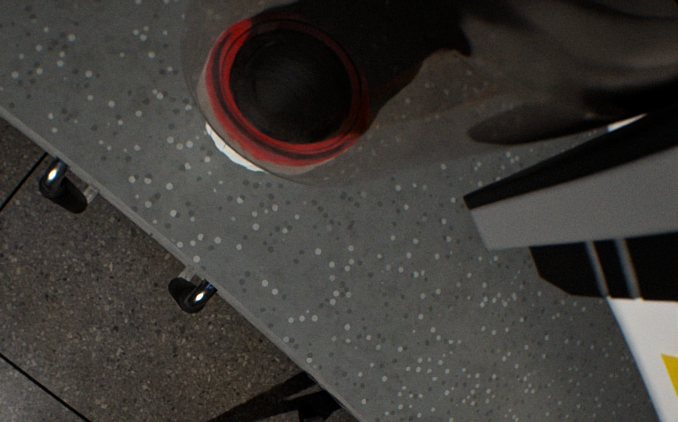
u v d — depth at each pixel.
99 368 1.021
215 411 1.095
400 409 0.146
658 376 0.107
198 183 0.115
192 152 0.112
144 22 0.099
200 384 1.069
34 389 1.011
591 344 0.152
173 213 0.117
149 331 1.013
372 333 0.136
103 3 0.095
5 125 0.822
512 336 0.144
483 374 0.147
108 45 0.099
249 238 0.122
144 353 1.027
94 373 1.023
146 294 0.987
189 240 0.120
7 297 0.939
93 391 1.035
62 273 0.944
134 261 0.961
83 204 0.259
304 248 0.125
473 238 0.131
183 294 0.219
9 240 0.902
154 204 0.115
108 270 0.958
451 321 0.139
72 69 0.100
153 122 0.108
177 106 0.108
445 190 0.125
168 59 0.103
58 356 0.998
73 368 1.012
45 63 0.098
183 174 0.114
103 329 0.996
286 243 0.124
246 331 1.047
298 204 0.121
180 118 0.109
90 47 0.099
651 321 0.094
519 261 0.136
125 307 0.989
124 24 0.098
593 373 0.156
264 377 1.087
